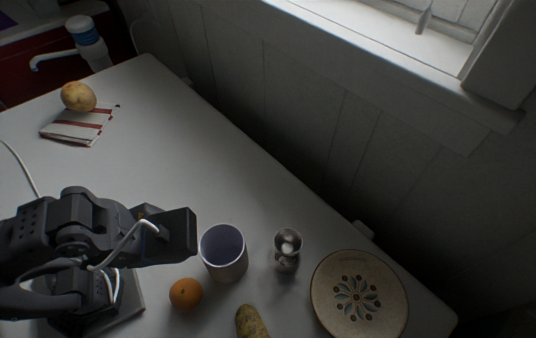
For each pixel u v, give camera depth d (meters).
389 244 0.634
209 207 0.563
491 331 0.464
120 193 0.587
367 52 0.383
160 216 0.265
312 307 0.430
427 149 0.425
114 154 0.651
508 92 0.298
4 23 1.037
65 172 0.623
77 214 0.247
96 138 0.680
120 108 0.747
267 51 0.590
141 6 0.989
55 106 0.757
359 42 0.395
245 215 0.550
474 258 0.471
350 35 0.406
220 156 0.641
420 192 0.482
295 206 0.560
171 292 0.424
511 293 0.452
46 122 0.721
